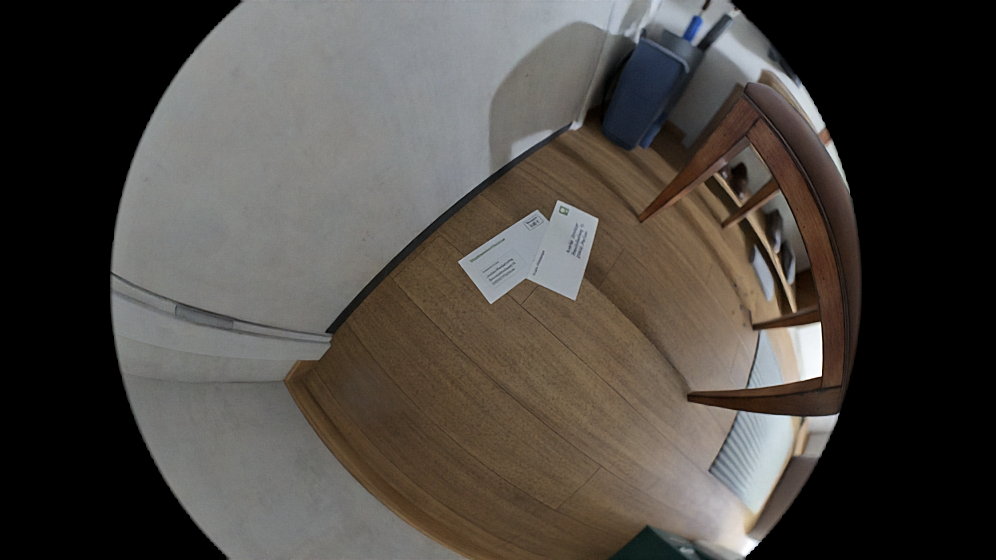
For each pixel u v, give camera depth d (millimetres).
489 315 410
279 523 73
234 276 140
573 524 274
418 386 372
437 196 372
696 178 260
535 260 437
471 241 453
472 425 353
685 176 286
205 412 94
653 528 223
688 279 434
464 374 380
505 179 502
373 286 400
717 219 502
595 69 352
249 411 180
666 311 411
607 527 260
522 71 253
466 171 381
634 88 352
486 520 287
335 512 164
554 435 345
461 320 407
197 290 95
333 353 383
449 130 270
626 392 364
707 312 408
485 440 344
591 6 152
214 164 64
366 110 159
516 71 246
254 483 94
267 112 81
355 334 397
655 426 337
